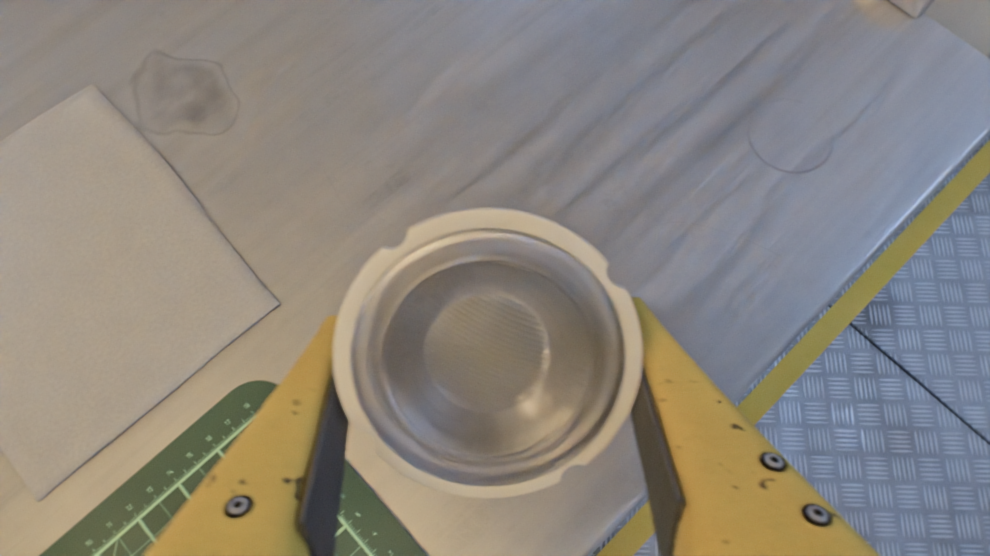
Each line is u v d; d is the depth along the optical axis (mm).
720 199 443
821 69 472
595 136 460
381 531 381
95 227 443
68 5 503
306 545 106
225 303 425
